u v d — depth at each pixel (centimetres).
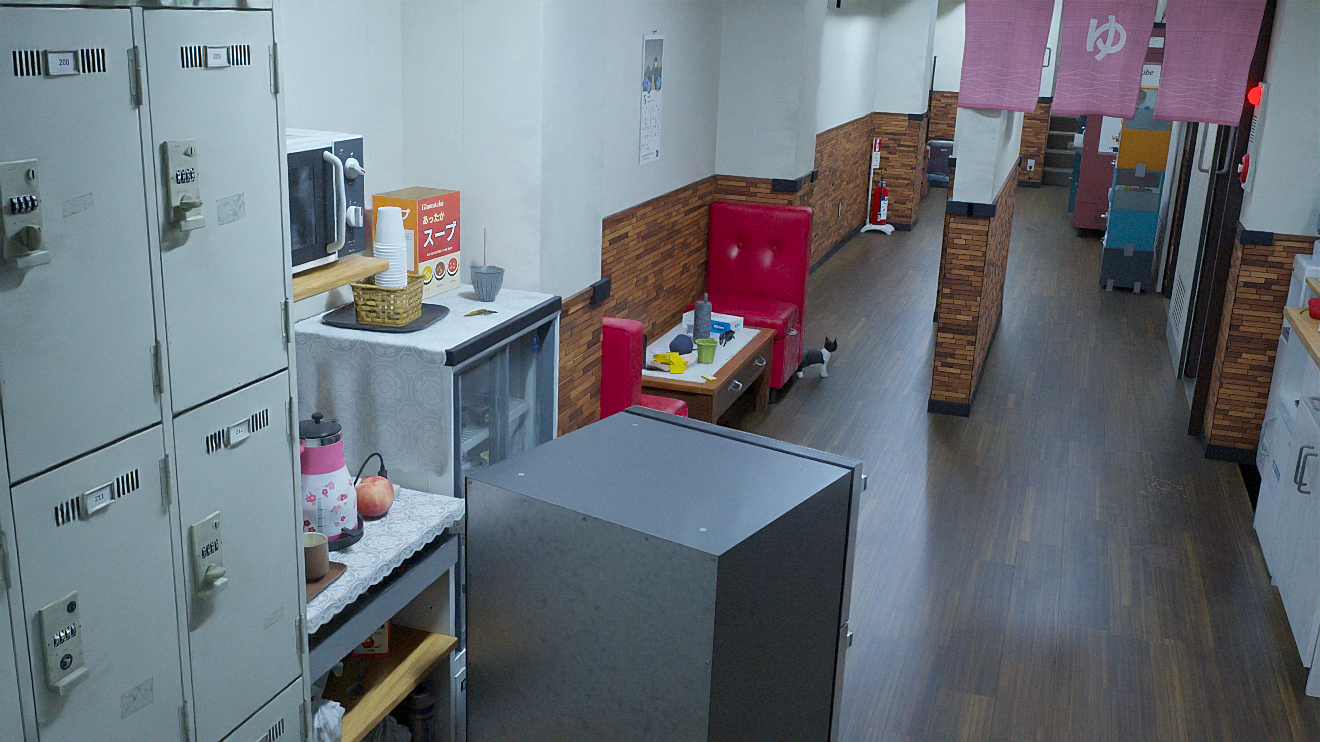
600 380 377.2
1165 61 510.6
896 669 352.7
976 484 495.5
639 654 235.5
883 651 362.4
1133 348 714.6
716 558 220.5
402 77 322.7
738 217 599.7
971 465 516.4
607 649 239.9
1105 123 1044.7
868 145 1050.2
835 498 259.3
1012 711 333.8
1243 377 523.9
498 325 290.5
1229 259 542.0
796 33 584.9
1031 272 918.7
